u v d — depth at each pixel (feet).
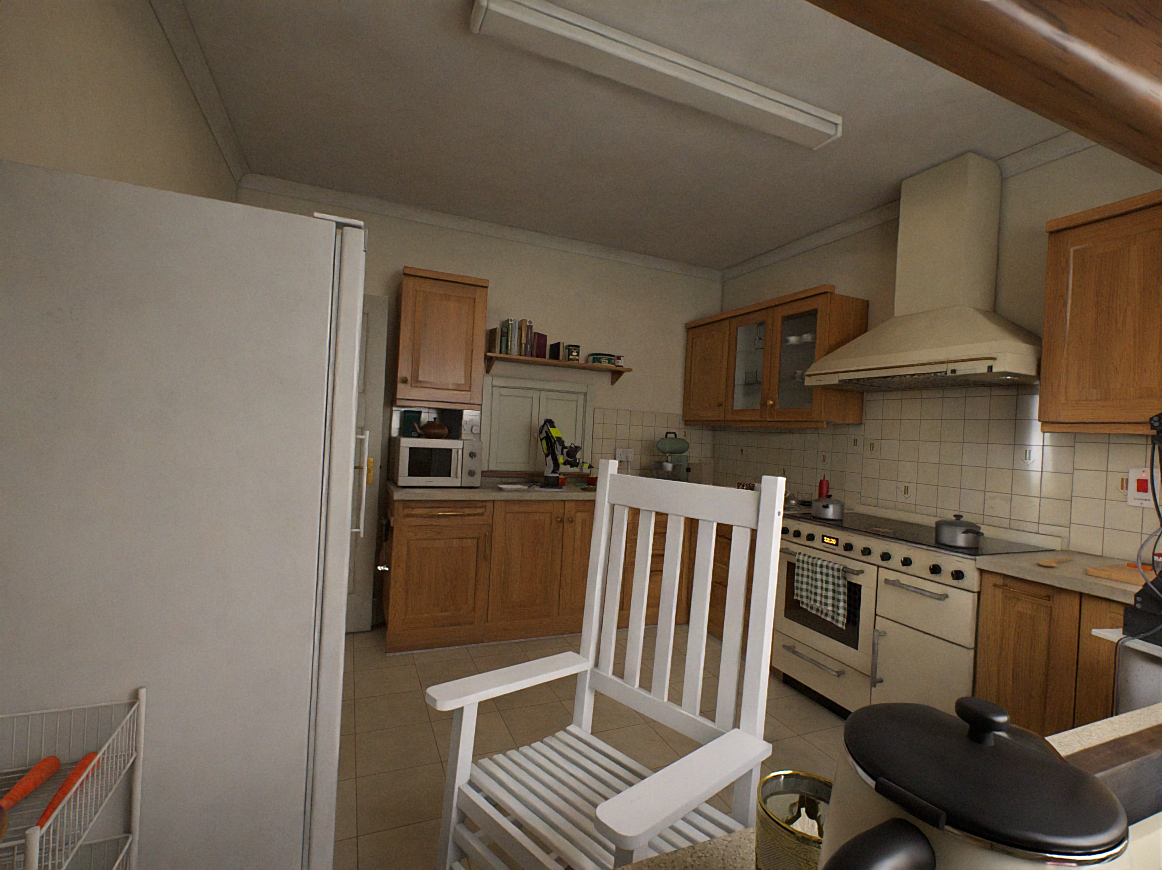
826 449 11.122
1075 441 7.325
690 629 4.601
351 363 4.002
